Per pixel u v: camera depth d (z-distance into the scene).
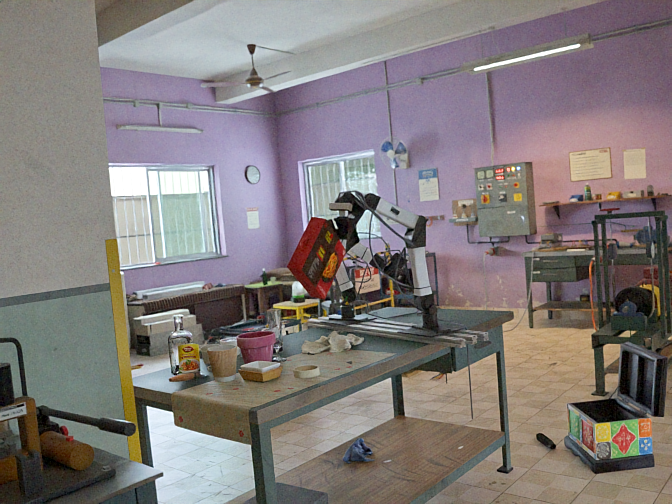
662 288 4.023
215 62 7.654
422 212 8.003
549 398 4.182
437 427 3.260
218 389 2.050
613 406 3.313
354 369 2.167
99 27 5.566
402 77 7.994
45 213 1.815
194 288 7.764
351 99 8.556
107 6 5.422
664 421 3.546
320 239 2.206
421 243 2.513
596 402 3.310
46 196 1.819
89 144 1.926
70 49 1.884
